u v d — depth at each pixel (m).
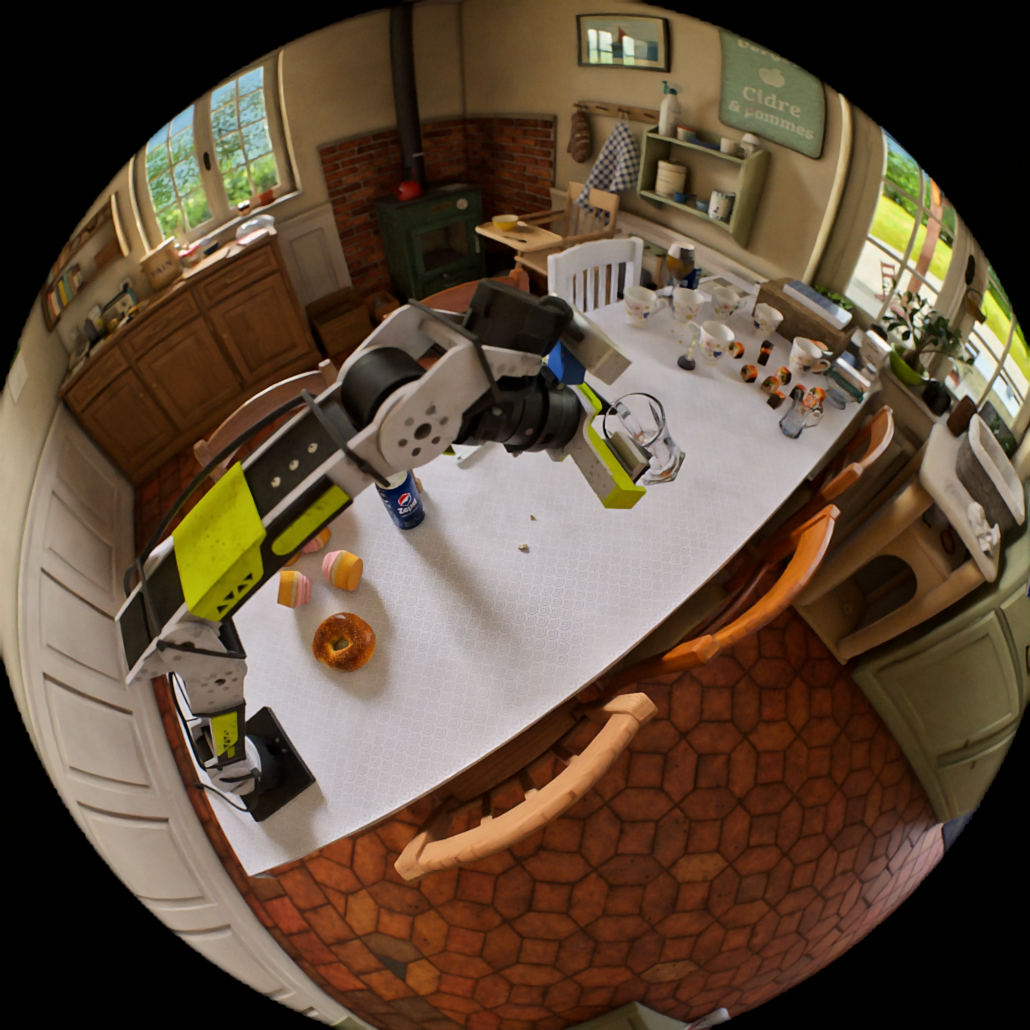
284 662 0.563
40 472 0.784
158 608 0.191
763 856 0.901
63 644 0.706
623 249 0.997
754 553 1.024
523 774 0.609
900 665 0.942
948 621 0.739
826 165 0.643
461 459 0.760
